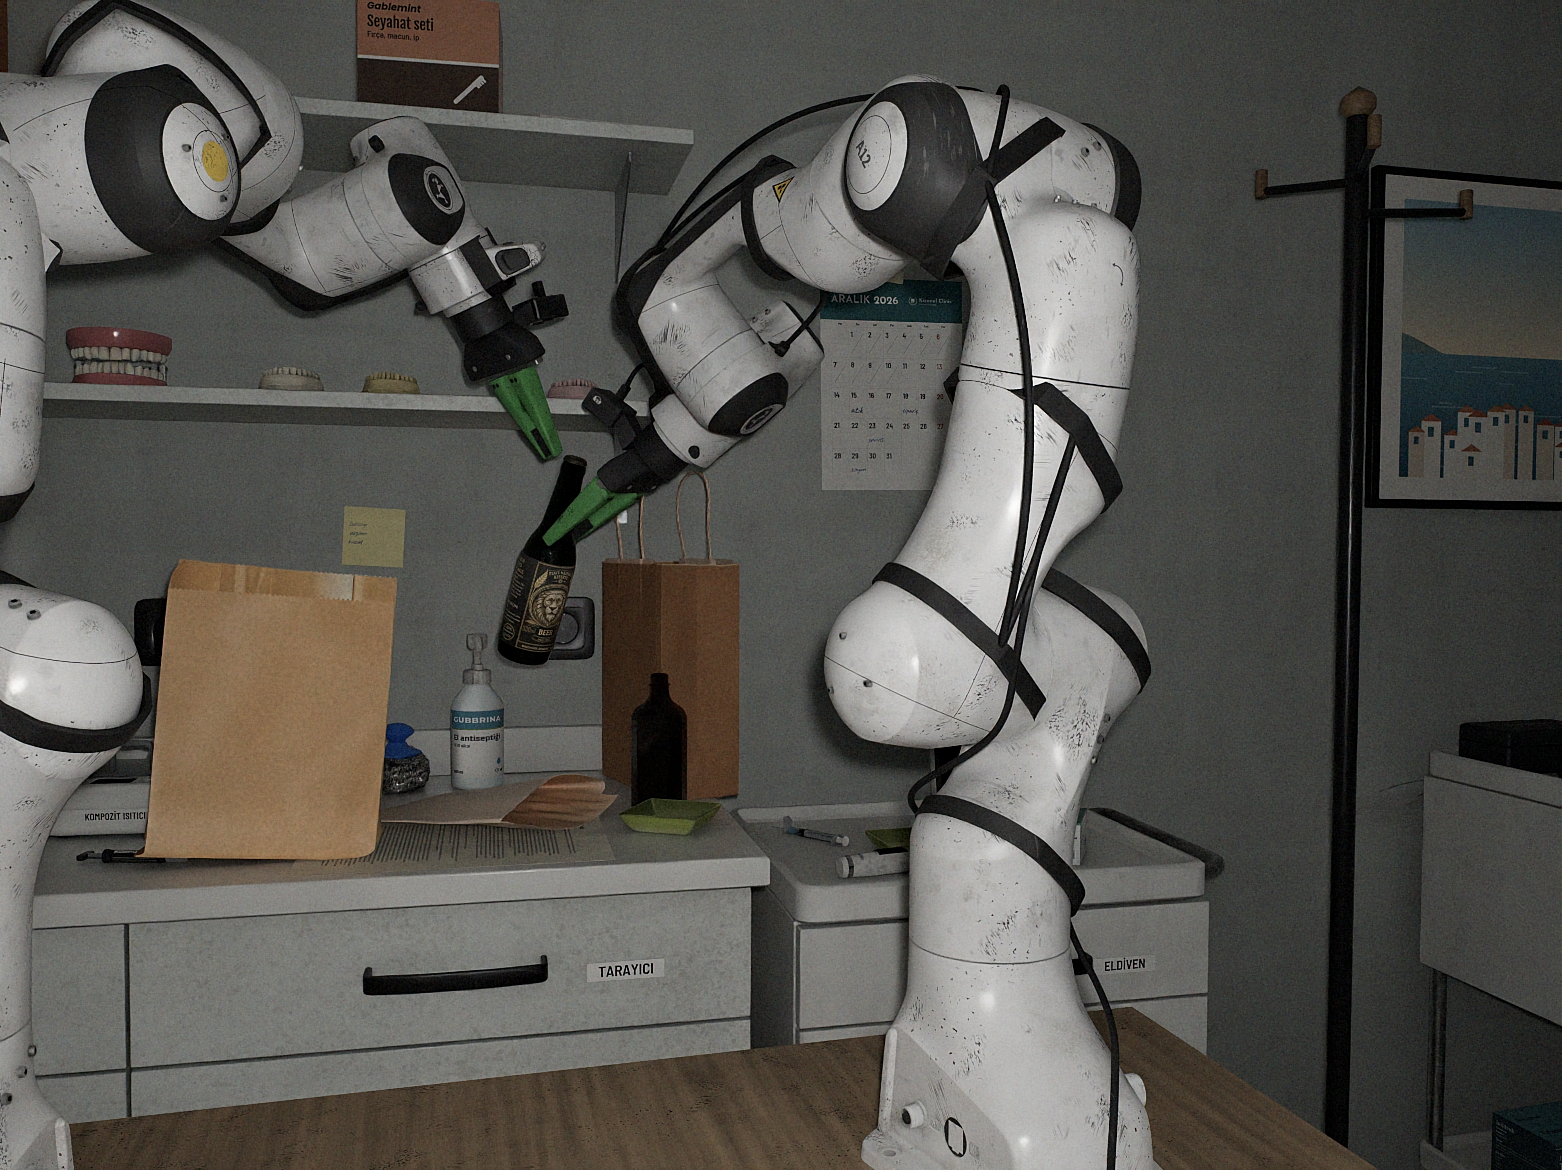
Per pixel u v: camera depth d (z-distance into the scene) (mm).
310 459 1569
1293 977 1932
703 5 1666
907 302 1744
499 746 1528
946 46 1748
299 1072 1132
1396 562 1950
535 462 1635
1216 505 1872
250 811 1151
